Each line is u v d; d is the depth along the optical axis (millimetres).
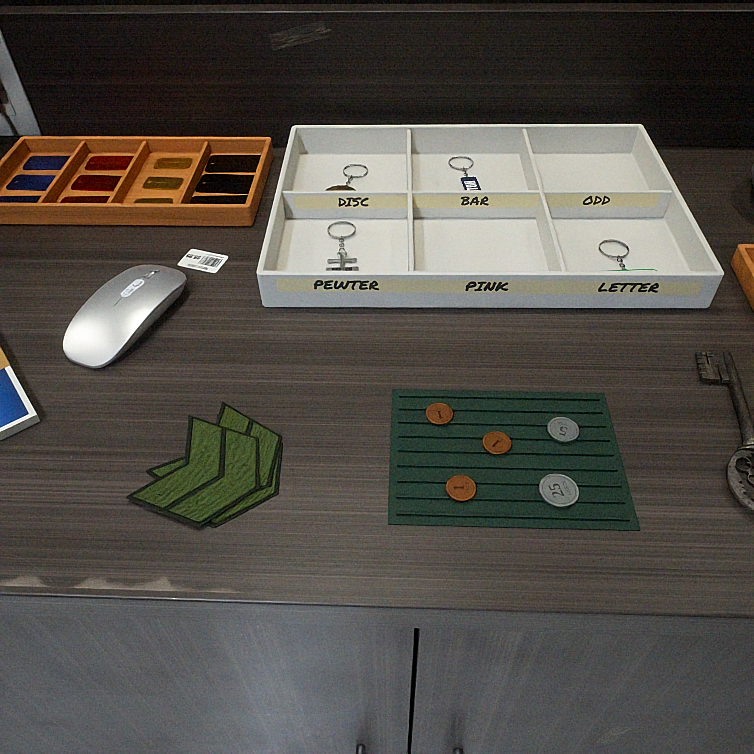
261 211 635
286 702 547
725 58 644
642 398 463
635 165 674
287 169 627
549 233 553
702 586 366
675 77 658
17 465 431
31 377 486
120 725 614
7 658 498
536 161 683
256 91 685
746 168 677
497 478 417
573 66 655
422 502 406
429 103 687
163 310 525
